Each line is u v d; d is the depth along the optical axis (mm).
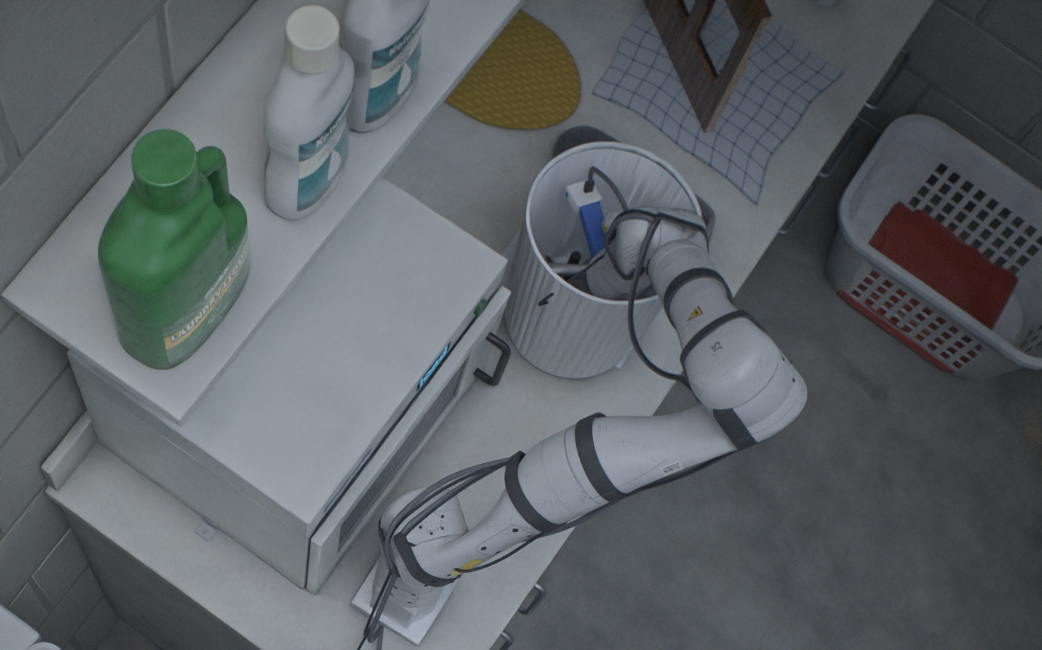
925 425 2952
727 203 2059
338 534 1727
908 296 2815
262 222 1460
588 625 2836
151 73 1424
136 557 1917
